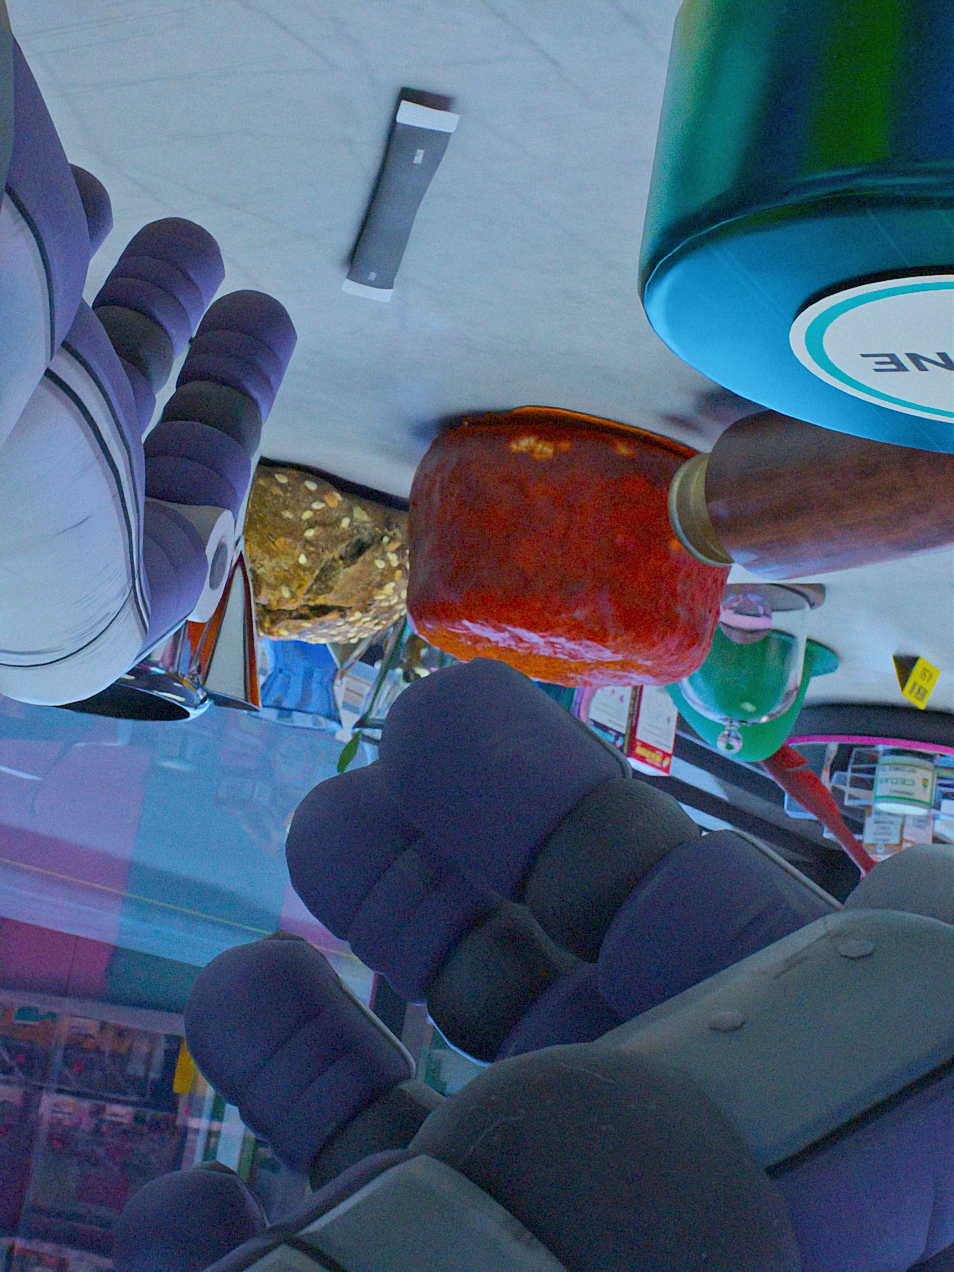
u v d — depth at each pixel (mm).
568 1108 122
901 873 148
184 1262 190
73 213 180
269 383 292
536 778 176
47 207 173
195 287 311
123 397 203
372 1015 201
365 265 555
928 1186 129
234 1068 196
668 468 658
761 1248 121
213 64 479
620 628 647
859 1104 128
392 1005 3036
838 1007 132
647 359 604
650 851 172
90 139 527
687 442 665
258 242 571
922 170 225
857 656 2698
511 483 654
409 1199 119
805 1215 124
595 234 531
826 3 238
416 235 549
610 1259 117
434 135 482
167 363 306
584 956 176
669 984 167
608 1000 174
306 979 199
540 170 502
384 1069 195
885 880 148
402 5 440
